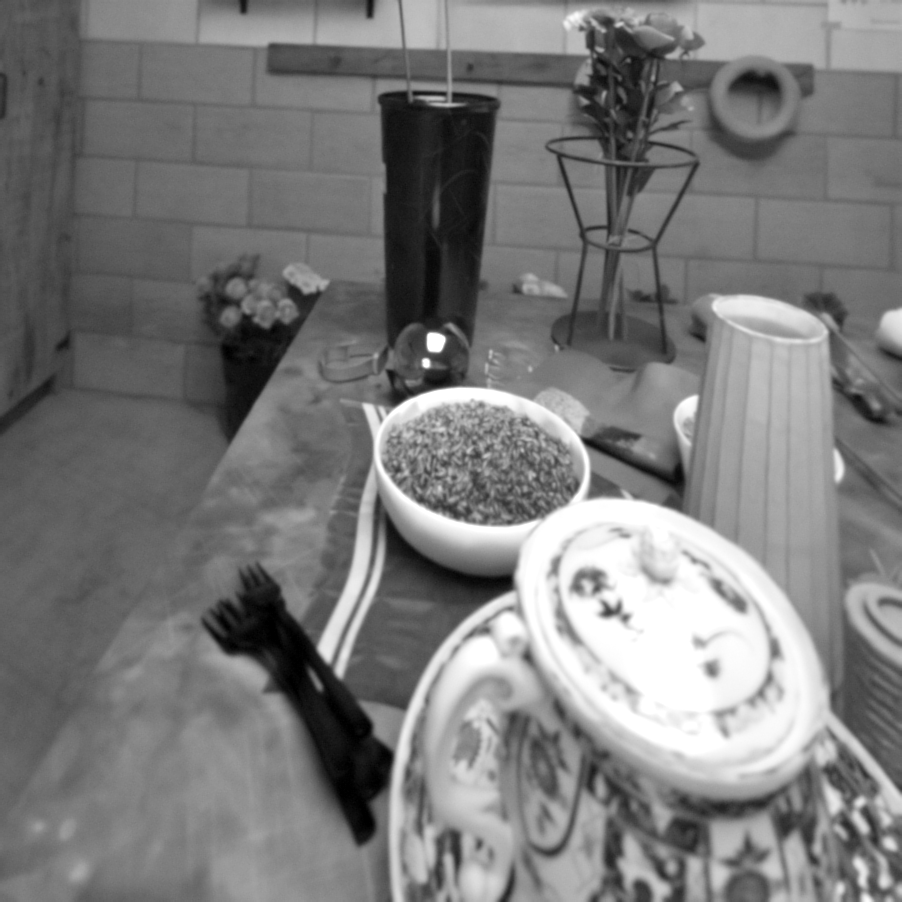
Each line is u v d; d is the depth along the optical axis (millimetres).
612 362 721
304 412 618
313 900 278
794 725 240
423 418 513
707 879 218
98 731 339
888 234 1897
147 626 395
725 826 223
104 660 374
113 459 1813
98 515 1608
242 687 361
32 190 1926
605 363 719
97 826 300
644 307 887
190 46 2124
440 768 250
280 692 358
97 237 2144
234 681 364
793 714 241
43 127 1967
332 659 377
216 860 290
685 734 231
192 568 437
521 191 2007
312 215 2071
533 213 2002
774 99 1936
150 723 343
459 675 252
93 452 1839
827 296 799
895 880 276
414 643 388
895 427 627
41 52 1946
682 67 1939
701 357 751
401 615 406
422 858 278
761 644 260
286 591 422
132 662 374
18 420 1972
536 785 251
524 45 2014
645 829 226
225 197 2103
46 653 1265
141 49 2142
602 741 231
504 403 562
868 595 334
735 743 229
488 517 425
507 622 260
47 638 1295
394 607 411
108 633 1307
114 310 2135
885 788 301
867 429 622
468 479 445
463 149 714
